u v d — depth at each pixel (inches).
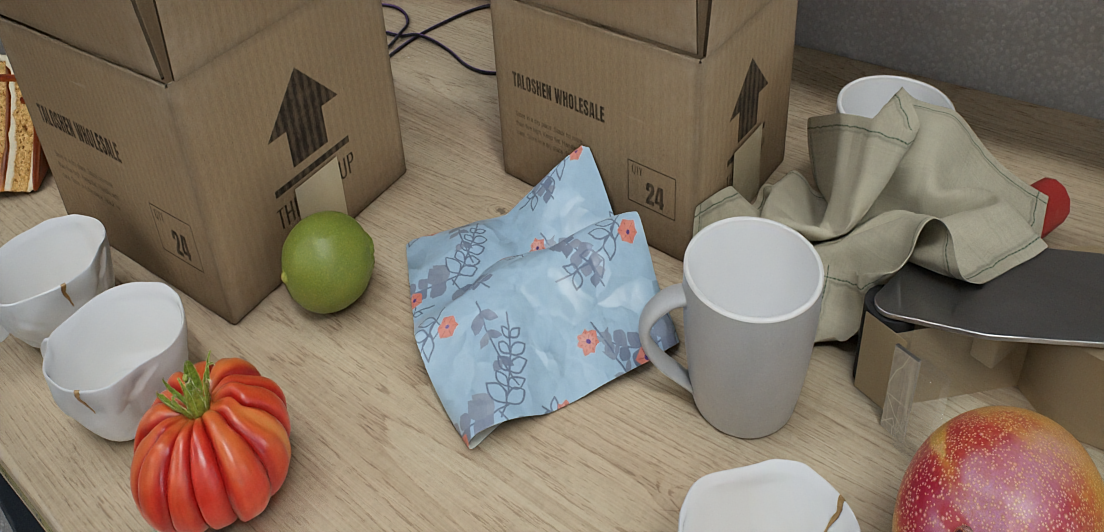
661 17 21.42
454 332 21.42
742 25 22.57
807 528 16.22
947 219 20.43
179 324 22.26
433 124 31.97
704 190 23.36
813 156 25.96
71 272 25.73
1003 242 19.96
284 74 23.80
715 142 23.13
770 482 16.40
